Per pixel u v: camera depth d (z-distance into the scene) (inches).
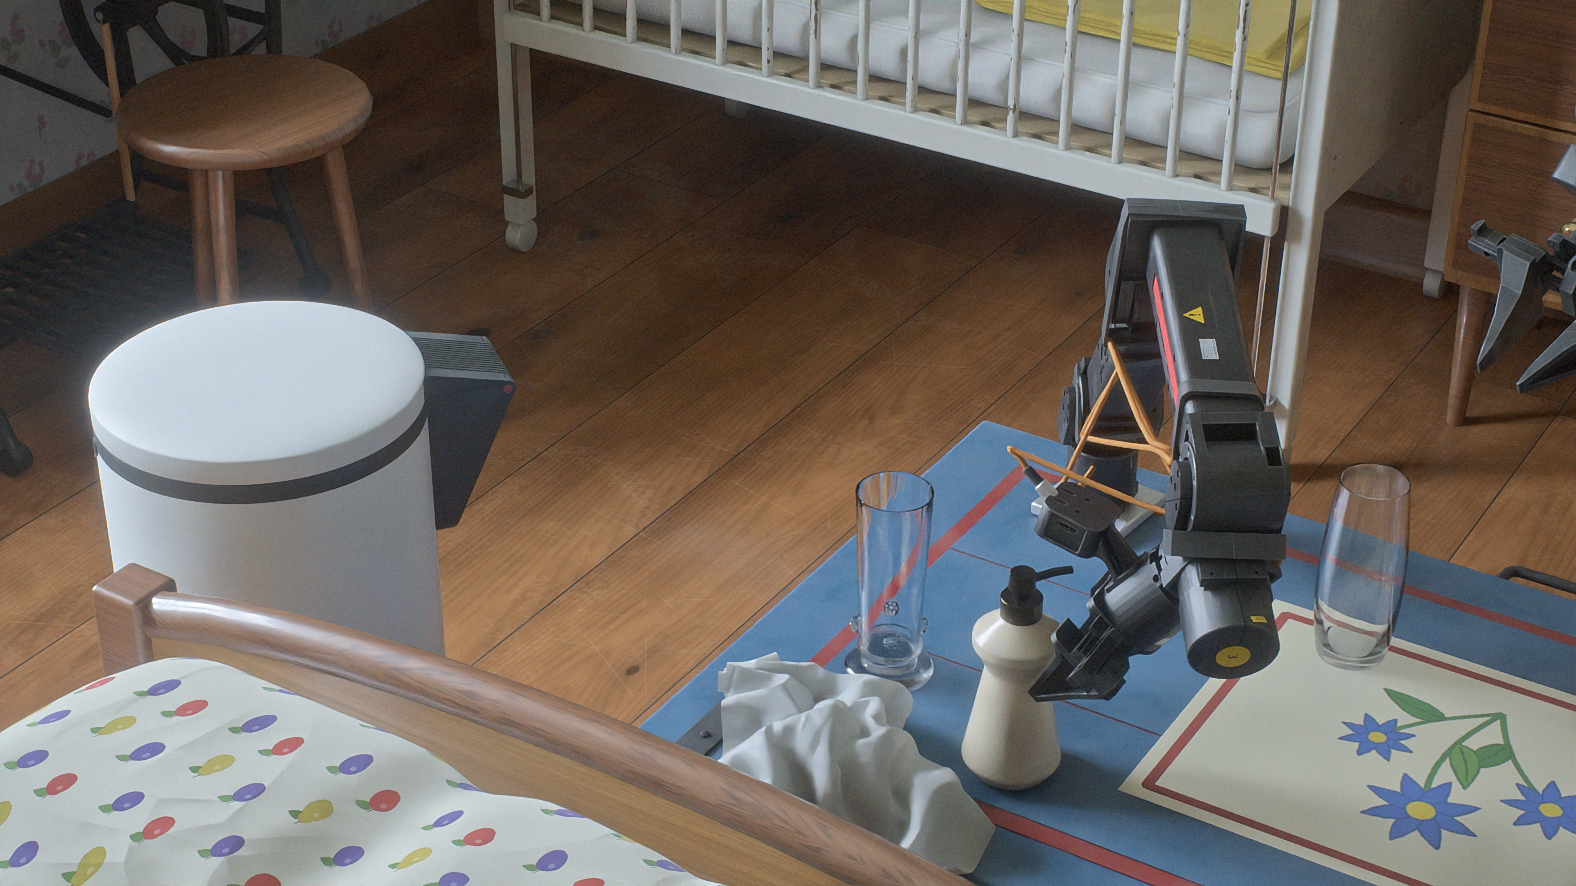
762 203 160.65
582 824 63.49
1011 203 160.92
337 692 74.85
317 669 74.62
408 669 72.60
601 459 133.89
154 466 89.00
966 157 132.42
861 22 132.45
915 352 144.12
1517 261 67.47
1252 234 156.55
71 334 133.60
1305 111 122.30
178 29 158.09
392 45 175.41
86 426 136.43
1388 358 143.92
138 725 65.21
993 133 131.10
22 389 139.80
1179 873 72.36
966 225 158.16
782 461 133.85
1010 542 87.05
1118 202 160.63
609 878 61.20
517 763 71.84
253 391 91.45
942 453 134.66
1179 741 77.58
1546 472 133.45
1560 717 78.74
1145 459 134.29
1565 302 67.65
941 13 135.31
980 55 132.33
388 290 150.15
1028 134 131.44
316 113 125.86
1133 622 70.90
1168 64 129.41
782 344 144.81
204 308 136.34
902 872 65.60
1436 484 132.34
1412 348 144.95
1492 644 82.08
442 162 165.60
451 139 168.72
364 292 134.11
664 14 141.65
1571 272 67.06
